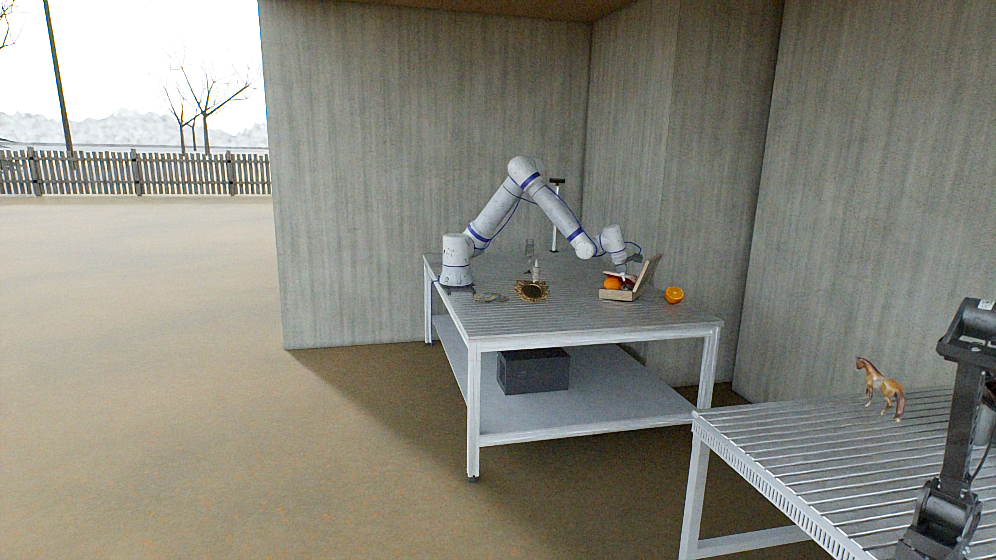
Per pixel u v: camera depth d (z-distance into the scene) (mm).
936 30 2273
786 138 3088
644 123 3449
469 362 2421
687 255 3429
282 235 3942
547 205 2869
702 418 1702
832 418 1716
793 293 3082
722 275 3532
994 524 1238
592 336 2527
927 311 2355
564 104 4231
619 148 3789
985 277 2131
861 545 1160
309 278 4064
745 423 1682
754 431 1625
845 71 2701
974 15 2133
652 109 3350
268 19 3595
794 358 3093
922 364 2385
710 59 3150
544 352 3000
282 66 3681
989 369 882
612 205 3927
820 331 2910
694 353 3625
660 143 3277
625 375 3215
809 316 2978
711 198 3373
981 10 2108
